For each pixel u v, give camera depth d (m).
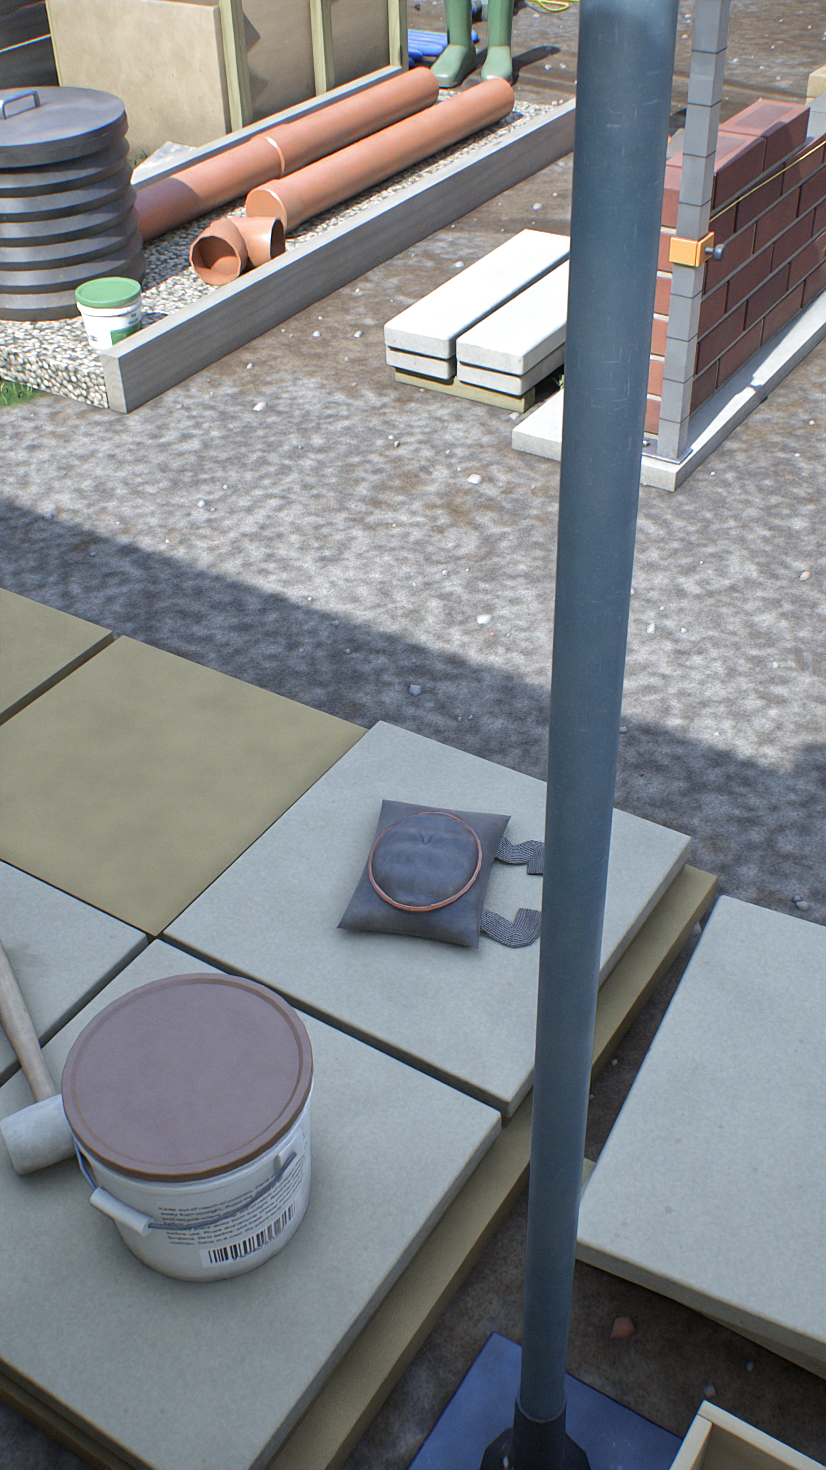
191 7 3.751
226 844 1.742
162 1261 1.248
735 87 4.510
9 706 1.971
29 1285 1.268
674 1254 1.187
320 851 1.695
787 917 1.482
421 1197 1.328
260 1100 1.190
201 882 1.692
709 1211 1.218
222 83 3.839
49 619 2.135
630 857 1.673
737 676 2.091
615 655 0.640
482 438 2.693
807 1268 1.174
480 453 2.647
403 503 2.510
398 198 3.406
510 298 2.893
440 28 5.215
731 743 1.972
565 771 0.683
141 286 3.147
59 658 2.056
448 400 2.822
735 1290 1.160
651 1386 1.273
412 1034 1.477
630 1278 1.197
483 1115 1.397
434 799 1.762
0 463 2.667
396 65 4.438
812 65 4.695
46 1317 1.244
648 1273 1.180
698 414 2.660
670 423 2.482
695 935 1.696
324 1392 1.238
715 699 2.050
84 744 1.901
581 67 0.491
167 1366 1.206
